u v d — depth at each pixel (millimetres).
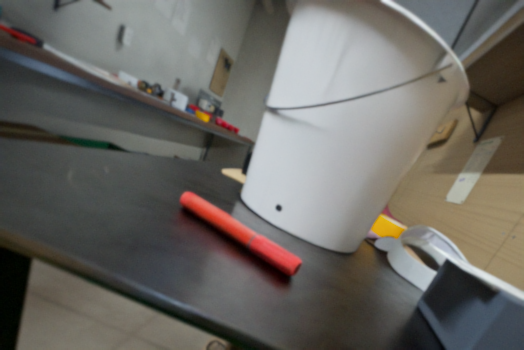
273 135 351
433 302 307
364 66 292
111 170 273
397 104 310
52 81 1753
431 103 327
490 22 2262
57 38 1675
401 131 330
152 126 2787
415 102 316
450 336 254
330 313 215
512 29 586
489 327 220
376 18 276
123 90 1465
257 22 3597
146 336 1166
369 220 402
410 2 2643
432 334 277
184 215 256
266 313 174
